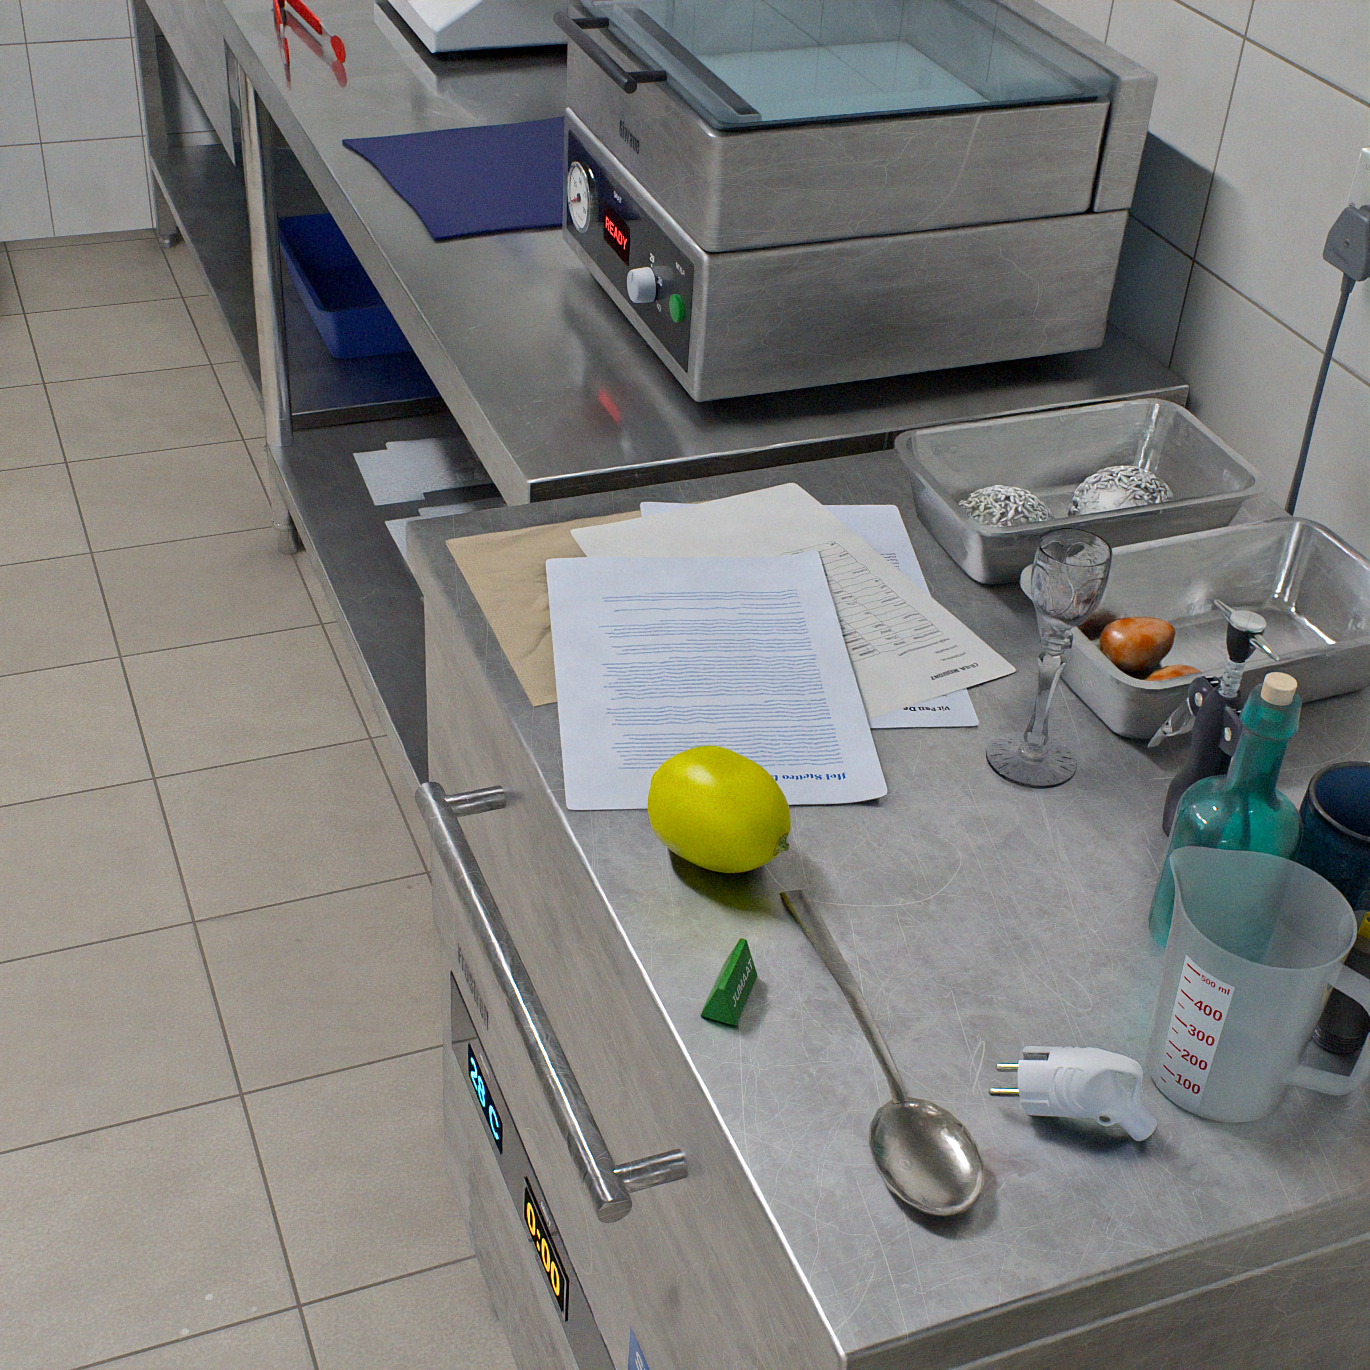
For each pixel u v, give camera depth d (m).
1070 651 1.348
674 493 1.567
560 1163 1.450
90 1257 2.013
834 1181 1.008
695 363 1.642
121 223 4.072
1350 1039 1.094
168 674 2.835
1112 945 1.166
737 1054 1.076
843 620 1.430
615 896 1.174
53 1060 2.225
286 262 3.447
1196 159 1.733
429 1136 2.167
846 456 1.635
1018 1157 1.028
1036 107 1.622
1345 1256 1.055
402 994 2.342
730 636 1.400
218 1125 2.163
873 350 1.698
